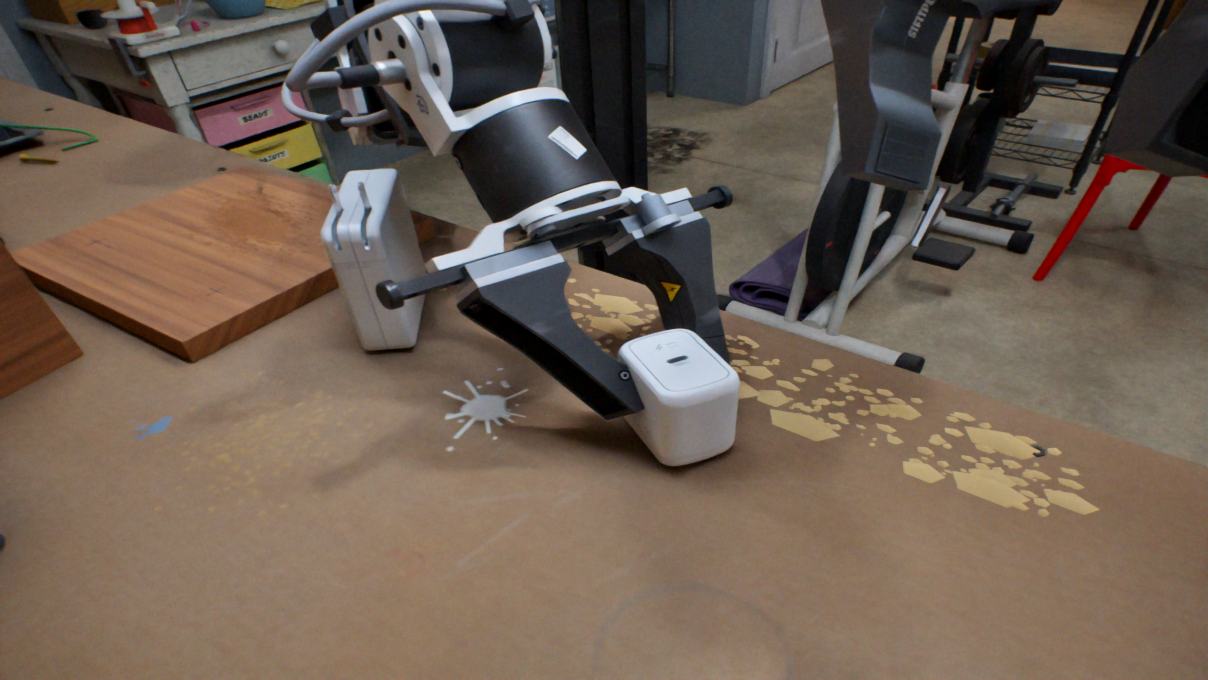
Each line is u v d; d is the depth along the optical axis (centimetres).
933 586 27.7
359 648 26.6
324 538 30.6
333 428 35.9
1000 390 163.2
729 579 28.3
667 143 283.0
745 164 264.8
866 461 32.8
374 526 31.0
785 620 26.8
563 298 31.5
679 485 32.1
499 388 37.9
